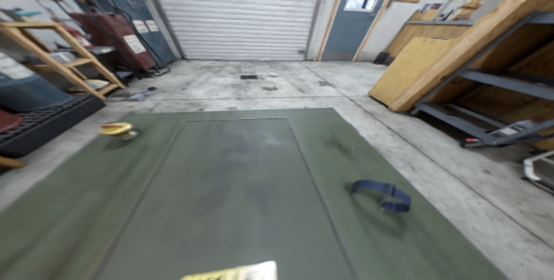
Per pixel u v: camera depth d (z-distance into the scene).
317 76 2.407
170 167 0.267
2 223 0.187
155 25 2.314
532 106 1.100
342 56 3.367
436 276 0.163
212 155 0.295
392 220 0.209
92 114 1.243
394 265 0.169
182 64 2.680
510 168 0.938
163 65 2.408
